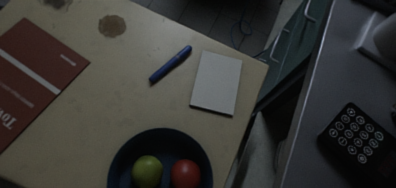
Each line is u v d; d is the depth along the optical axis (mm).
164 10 1596
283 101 770
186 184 495
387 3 577
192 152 565
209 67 647
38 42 610
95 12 667
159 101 606
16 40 604
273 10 1726
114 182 506
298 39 773
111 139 559
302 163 436
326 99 488
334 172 439
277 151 827
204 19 1616
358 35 558
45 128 548
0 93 556
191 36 683
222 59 659
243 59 681
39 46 607
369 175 413
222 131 602
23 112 549
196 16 1615
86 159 538
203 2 1663
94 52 626
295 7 1590
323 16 604
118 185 523
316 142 454
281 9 1567
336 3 583
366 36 544
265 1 1744
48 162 525
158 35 670
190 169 505
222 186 558
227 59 661
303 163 437
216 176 564
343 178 437
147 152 558
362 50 538
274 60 894
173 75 635
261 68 680
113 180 503
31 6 646
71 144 544
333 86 501
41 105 560
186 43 673
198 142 585
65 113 565
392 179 413
